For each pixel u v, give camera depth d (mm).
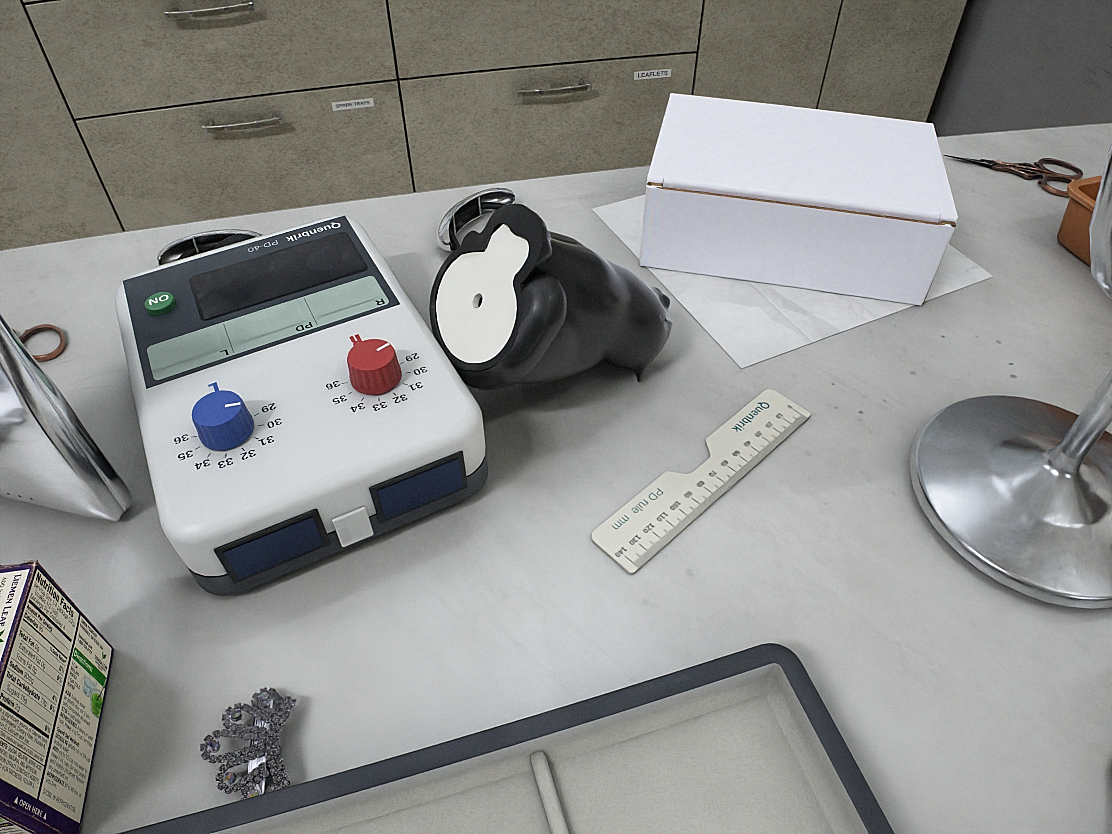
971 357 464
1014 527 360
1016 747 304
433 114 1617
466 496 382
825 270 493
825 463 407
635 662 332
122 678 326
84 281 521
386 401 362
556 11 1514
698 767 296
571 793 290
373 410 358
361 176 1684
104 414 434
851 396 441
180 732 310
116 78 1420
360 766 282
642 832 280
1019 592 349
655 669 330
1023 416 410
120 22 1352
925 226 454
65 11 1316
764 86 1731
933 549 370
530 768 296
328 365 379
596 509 388
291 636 341
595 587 358
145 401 363
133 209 1619
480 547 373
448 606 351
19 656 263
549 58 1582
